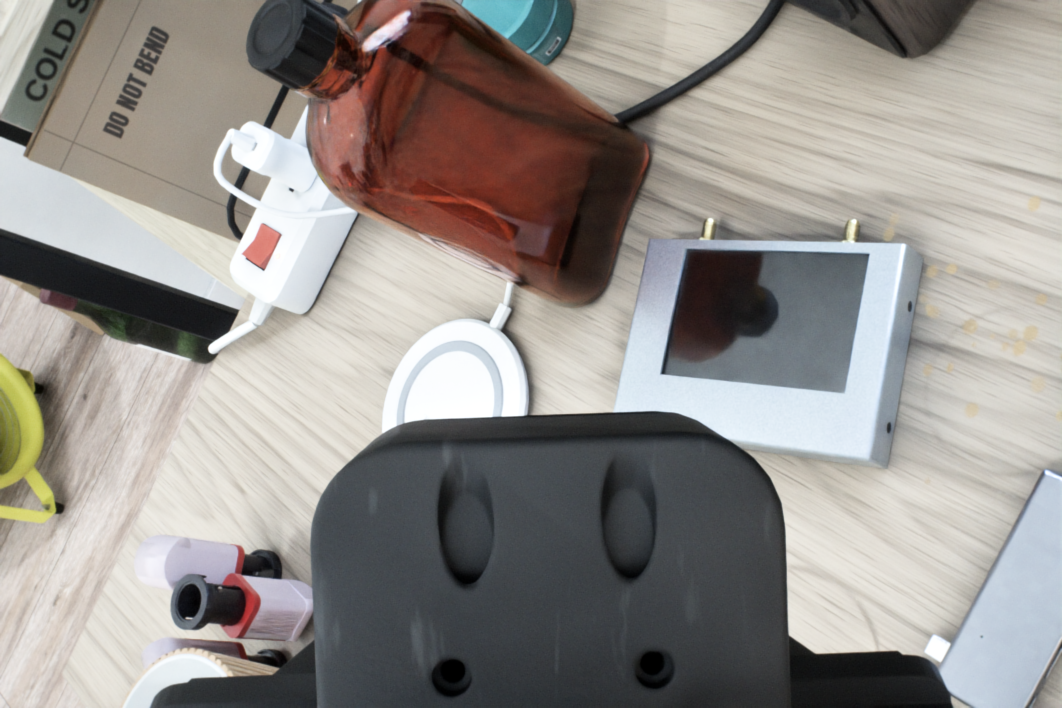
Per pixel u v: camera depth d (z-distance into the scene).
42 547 2.131
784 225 0.528
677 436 0.116
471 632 0.117
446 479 0.117
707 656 0.117
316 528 0.116
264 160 0.652
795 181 0.530
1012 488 0.442
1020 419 0.447
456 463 0.117
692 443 0.116
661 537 0.117
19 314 2.380
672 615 0.117
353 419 0.662
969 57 0.494
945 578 0.449
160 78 0.876
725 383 0.502
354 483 0.116
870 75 0.520
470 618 0.117
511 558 0.117
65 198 1.644
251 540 0.688
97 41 0.834
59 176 1.626
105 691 0.735
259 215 0.704
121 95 0.862
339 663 0.117
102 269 0.800
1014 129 0.475
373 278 0.680
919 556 0.457
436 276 0.650
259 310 0.706
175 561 0.611
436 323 0.641
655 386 0.523
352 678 0.117
